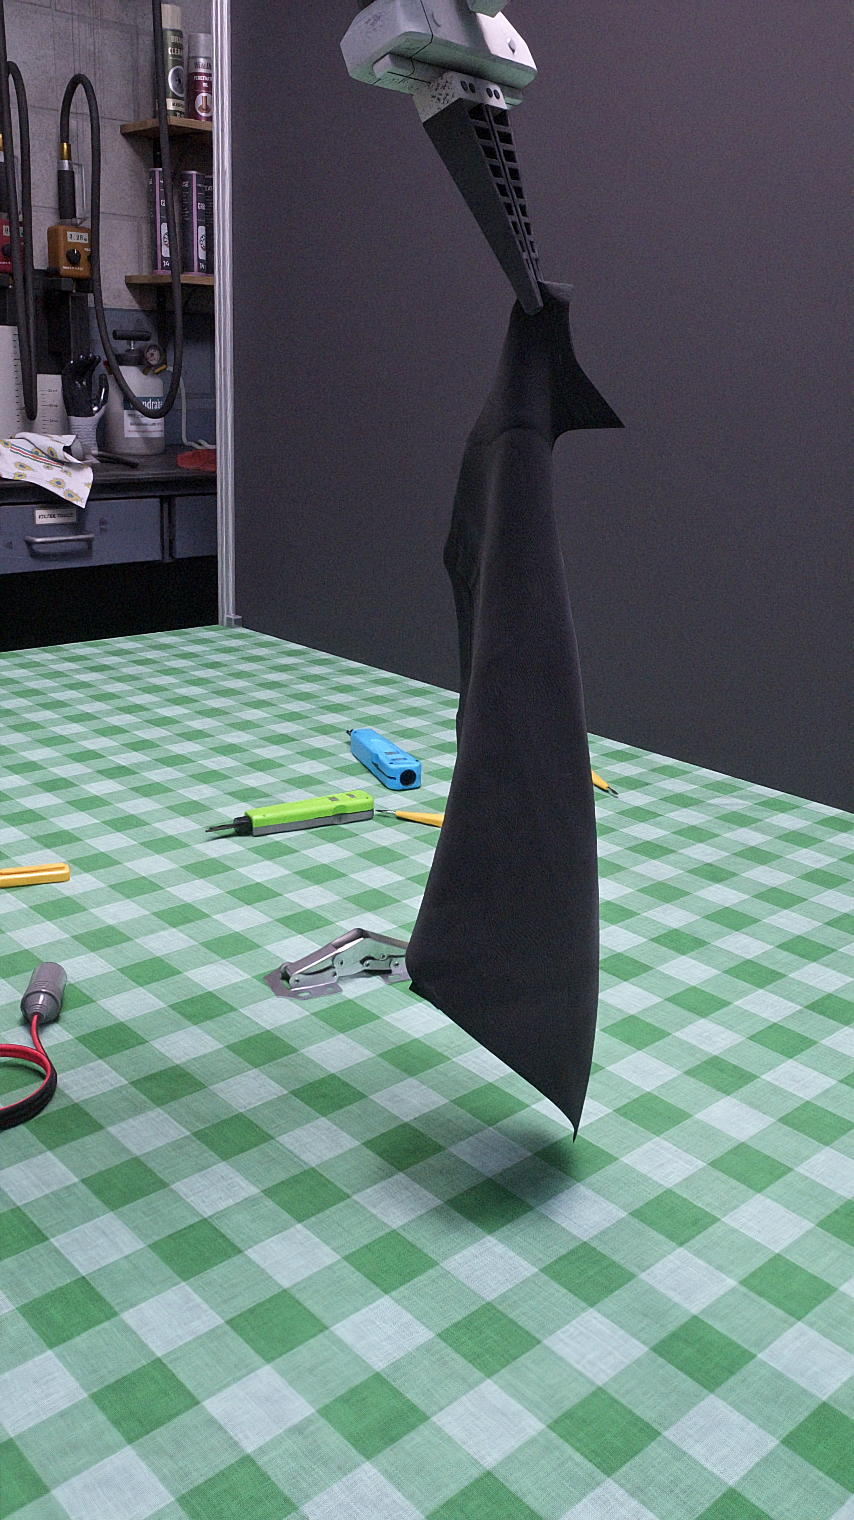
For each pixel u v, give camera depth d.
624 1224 0.667
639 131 1.340
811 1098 0.789
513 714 0.612
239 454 1.964
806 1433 0.541
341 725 1.530
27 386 2.610
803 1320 0.605
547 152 1.432
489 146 0.575
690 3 1.271
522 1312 0.603
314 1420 0.538
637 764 1.426
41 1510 0.492
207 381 3.356
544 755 0.615
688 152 1.301
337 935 0.983
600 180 1.386
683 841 1.203
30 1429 0.528
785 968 0.957
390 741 1.475
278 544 1.930
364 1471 0.515
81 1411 0.538
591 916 0.645
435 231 1.579
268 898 1.044
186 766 1.361
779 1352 0.585
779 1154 0.732
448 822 0.630
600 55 1.359
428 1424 0.538
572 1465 0.521
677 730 1.439
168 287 3.160
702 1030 0.864
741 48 1.239
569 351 0.595
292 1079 0.788
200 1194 0.678
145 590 3.381
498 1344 0.583
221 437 1.956
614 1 1.334
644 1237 0.658
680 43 1.286
